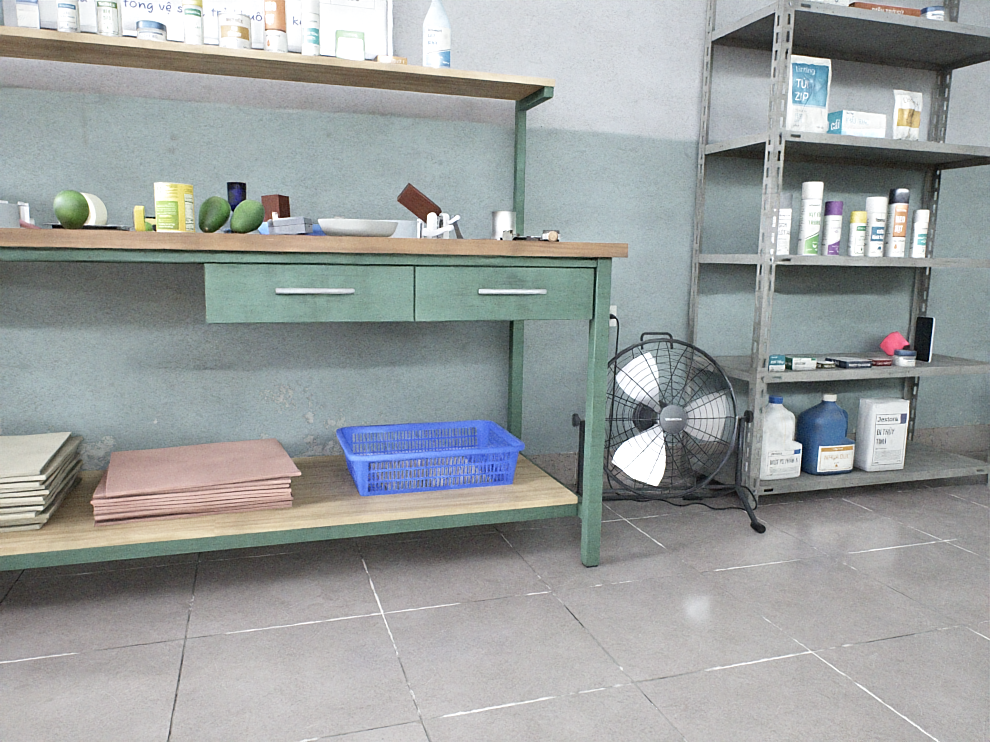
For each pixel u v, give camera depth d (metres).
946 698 1.440
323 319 1.704
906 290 3.111
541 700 1.410
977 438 3.360
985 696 1.449
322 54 2.266
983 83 3.070
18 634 1.617
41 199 2.112
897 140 2.461
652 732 1.320
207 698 1.398
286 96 2.267
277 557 2.051
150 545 1.727
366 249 1.681
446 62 2.146
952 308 3.202
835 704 1.414
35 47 1.886
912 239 2.637
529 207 2.555
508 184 2.520
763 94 2.765
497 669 1.513
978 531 2.347
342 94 2.315
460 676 1.486
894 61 2.903
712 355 2.869
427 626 1.684
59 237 1.493
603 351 1.929
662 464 2.340
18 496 1.721
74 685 1.432
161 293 2.243
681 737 1.308
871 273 3.042
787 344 2.968
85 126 2.117
